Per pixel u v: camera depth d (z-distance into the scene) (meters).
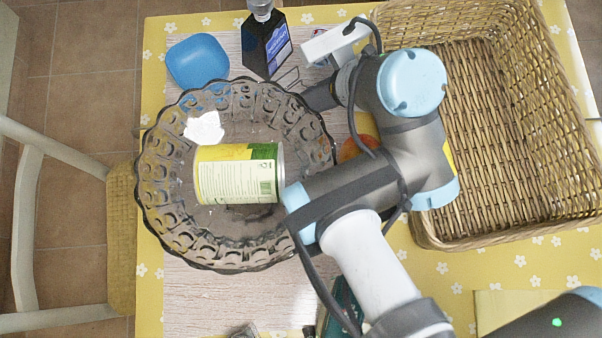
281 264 0.663
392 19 0.683
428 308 0.315
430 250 0.672
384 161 0.406
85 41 1.623
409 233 0.679
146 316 0.642
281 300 0.648
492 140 0.717
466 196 0.689
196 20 0.786
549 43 0.632
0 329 0.637
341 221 0.373
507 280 0.660
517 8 0.690
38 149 0.810
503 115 0.730
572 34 0.784
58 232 1.420
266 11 0.599
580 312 0.287
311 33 0.777
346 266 0.363
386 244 0.370
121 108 1.546
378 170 0.400
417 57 0.366
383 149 0.418
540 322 0.292
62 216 1.436
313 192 0.397
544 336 0.281
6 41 1.477
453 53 0.763
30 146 0.785
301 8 0.794
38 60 1.600
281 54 0.722
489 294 0.650
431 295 0.653
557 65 0.624
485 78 0.751
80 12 1.659
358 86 0.428
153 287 0.654
